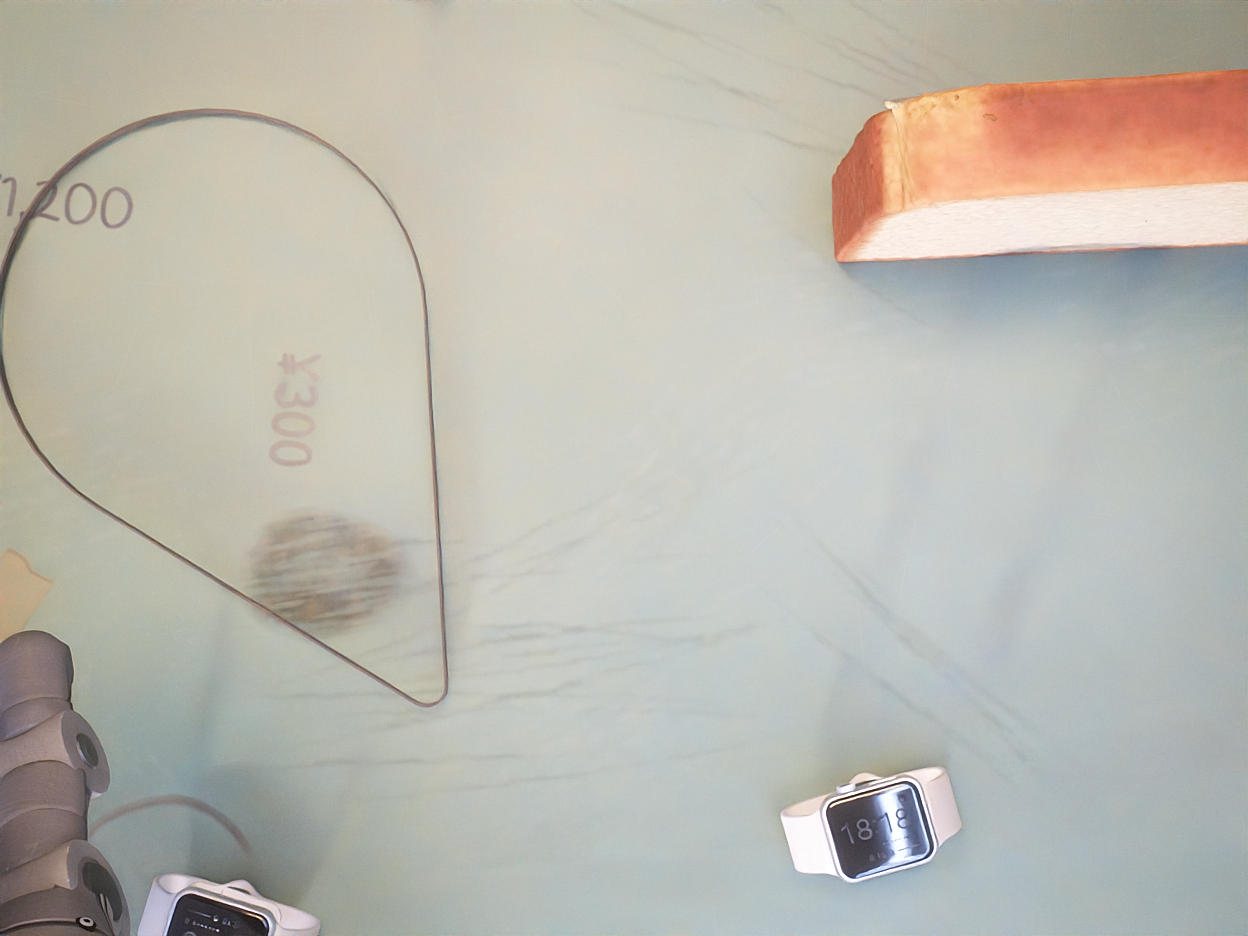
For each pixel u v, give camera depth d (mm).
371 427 642
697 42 646
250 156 645
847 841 599
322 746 639
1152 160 514
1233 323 643
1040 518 641
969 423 642
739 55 646
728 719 639
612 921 637
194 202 644
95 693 639
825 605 640
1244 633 640
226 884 632
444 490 641
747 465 641
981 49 646
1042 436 642
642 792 638
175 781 638
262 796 638
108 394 642
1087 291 643
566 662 639
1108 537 641
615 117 645
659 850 638
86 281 643
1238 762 638
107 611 640
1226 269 643
